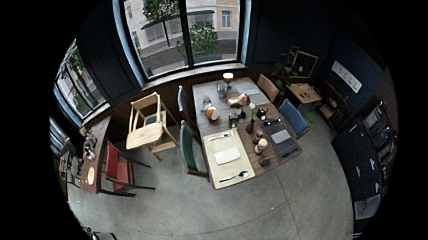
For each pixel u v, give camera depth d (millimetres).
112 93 799
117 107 977
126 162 864
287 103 884
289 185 1143
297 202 974
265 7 582
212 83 1192
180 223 864
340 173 1057
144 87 1016
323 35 808
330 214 662
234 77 1342
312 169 1230
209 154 690
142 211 855
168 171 1276
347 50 669
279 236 711
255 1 523
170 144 1205
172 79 1060
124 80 788
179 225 844
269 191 1128
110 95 797
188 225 860
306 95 1512
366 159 501
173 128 1704
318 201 895
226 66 1217
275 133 785
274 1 498
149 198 1003
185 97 1055
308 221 742
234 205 1047
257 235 774
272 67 1342
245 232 818
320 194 955
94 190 329
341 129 1464
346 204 609
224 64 1259
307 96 1492
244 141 753
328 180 1055
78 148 752
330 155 1320
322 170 1186
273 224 844
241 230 839
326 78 1583
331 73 1388
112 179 474
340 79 1198
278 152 690
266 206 1011
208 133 793
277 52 1130
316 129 1686
